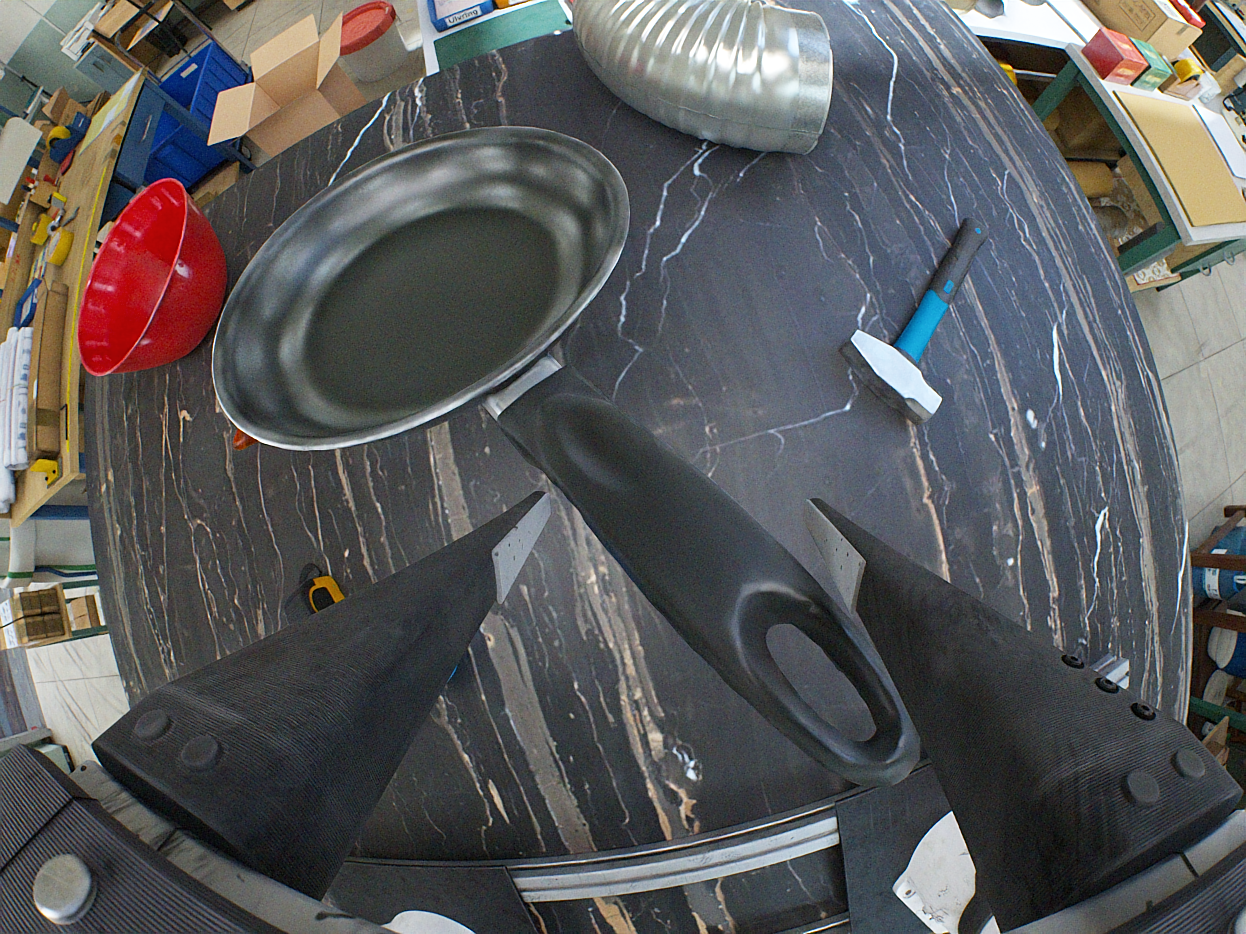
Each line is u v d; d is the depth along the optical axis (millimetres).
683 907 436
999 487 432
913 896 354
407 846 476
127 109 795
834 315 464
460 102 532
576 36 422
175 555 539
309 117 1174
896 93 470
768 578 102
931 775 377
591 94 511
